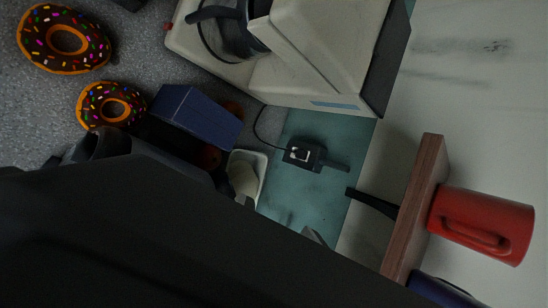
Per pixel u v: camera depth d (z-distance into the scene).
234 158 0.629
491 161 0.404
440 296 0.283
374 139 0.552
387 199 0.499
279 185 0.710
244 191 0.598
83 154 0.253
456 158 0.437
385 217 0.492
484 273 0.376
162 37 0.437
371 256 0.490
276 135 0.739
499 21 0.450
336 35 0.261
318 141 0.657
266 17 0.236
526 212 0.254
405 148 0.501
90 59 0.344
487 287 0.370
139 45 0.413
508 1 0.449
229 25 0.381
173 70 0.465
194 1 0.421
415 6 0.569
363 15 0.296
